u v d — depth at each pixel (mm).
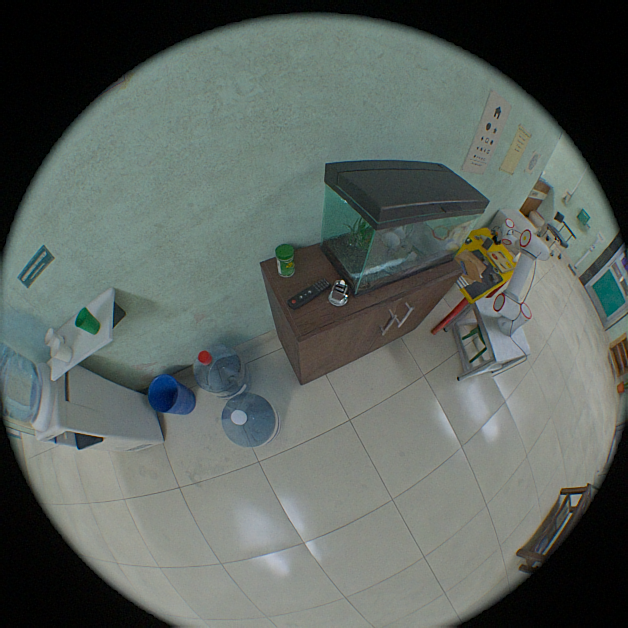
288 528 995
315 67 274
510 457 1136
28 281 264
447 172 628
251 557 878
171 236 570
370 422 1293
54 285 371
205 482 1082
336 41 193
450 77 291
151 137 282
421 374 1428
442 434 1253
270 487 1106
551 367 1463
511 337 1087
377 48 216
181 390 1107
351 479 1143
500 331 1101
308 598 734
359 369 1433
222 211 598
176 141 333
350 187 513
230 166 478
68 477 826
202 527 940
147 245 541
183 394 1121
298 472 1155
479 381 1409
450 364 1463
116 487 941
